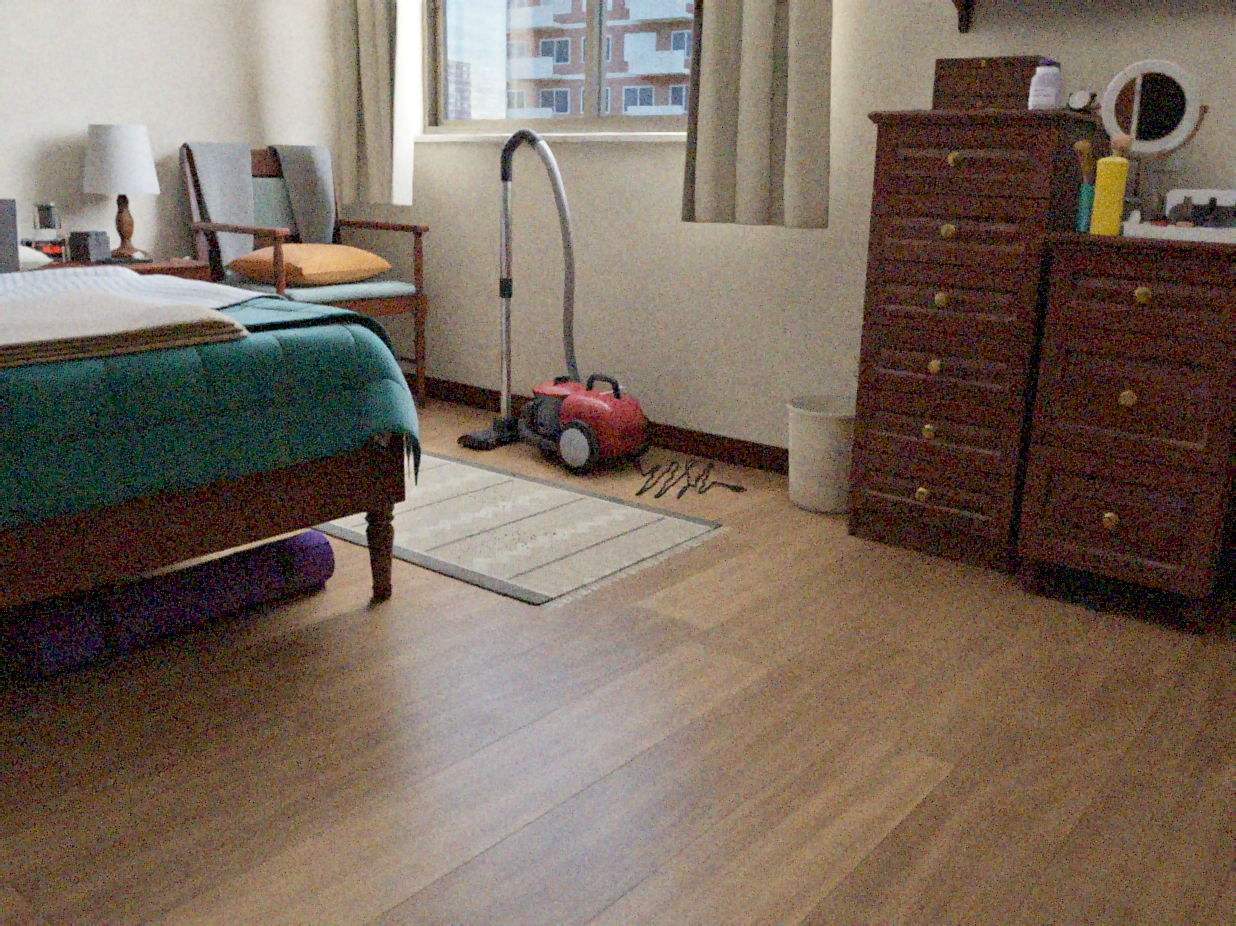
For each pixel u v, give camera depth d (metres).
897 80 2.751
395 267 4.129
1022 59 2.344
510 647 1.974
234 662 1.880
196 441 1.747
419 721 1.698
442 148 3.849
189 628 2.005
